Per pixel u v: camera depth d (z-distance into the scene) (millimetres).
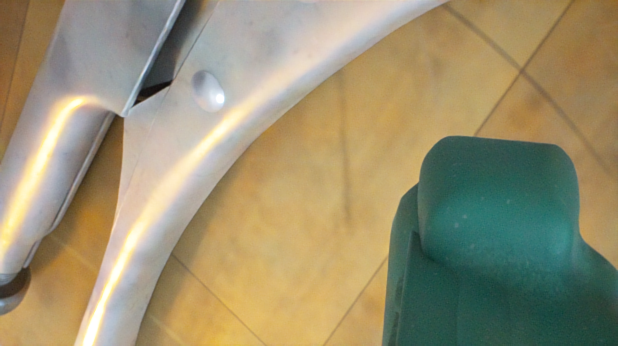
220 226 195
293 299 191
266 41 143
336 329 188
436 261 91
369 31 133
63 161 190
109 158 206
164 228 180
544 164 93
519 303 88
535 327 85
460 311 84
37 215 203
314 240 181
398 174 162
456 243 90
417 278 89
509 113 145
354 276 179
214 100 153
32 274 244
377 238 171
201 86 152
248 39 145
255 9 141
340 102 162
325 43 137
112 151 204
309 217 179
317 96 165
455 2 142
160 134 166
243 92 150
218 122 156
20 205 201
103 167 208
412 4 127
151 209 176
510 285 89
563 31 134
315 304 188
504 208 89
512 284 89
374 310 179
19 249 216
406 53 151
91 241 223
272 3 139
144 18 155
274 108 150
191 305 212
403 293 87
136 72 162
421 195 95
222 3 144
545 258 89
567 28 134
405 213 98
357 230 173
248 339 205
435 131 154
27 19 201
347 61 141
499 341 81
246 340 206
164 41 157
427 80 150
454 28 144
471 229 89
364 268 176
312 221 179
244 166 183
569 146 141
